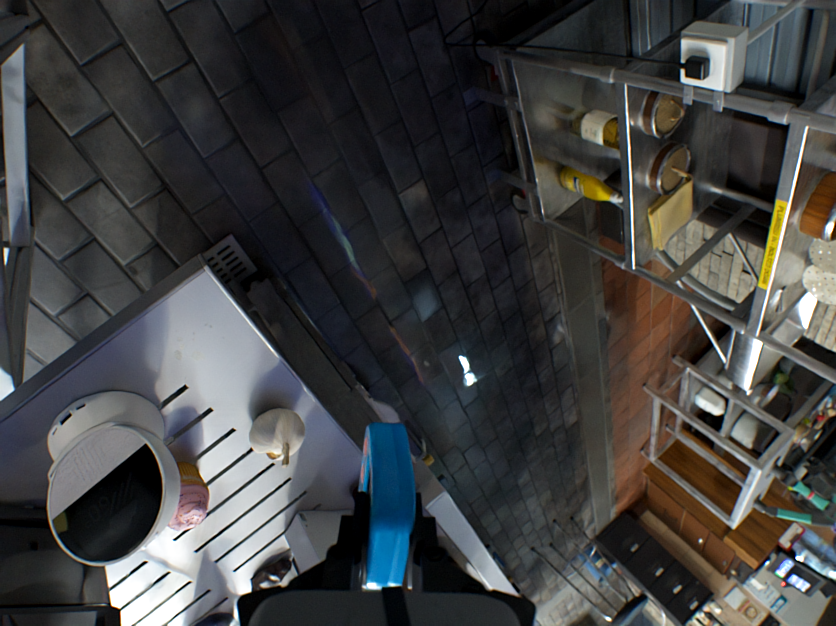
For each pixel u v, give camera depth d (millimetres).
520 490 3094
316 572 210
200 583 629
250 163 1260
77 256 1140
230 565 643
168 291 426
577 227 2098
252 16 1093
